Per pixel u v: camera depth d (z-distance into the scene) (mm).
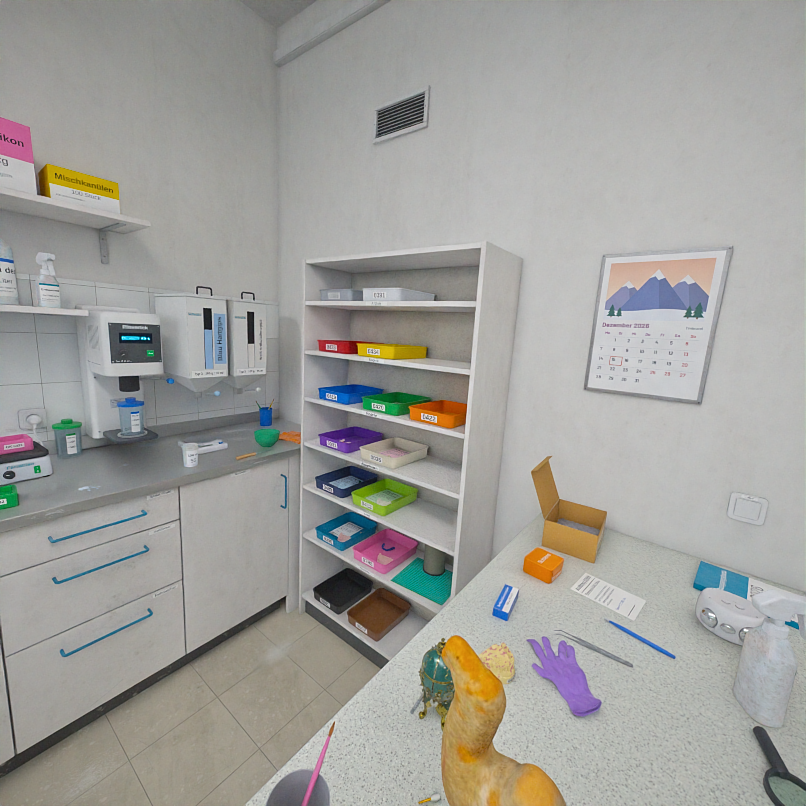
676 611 951
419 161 1660
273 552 1905
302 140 2087
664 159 1152
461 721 370
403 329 1788
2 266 1287
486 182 1489
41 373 1570
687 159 1120
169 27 1741
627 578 1070
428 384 1735
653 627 892
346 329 1983
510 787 341
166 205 1830
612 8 1193
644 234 1200
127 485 1378
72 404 1662
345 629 1868
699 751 628
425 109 1599
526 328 1453
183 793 1256
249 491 1747
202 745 1397
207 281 2025
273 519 1874
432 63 1576
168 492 1473
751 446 1100
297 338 2292
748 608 870
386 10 1682
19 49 1407
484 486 1473
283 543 1945
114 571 1372
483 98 1463
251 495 1758
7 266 1299
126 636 1437
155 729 1442
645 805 551
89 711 1381
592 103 1249
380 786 553
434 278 1658
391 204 1773
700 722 676
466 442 1315
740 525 1133
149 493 1403
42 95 1467
